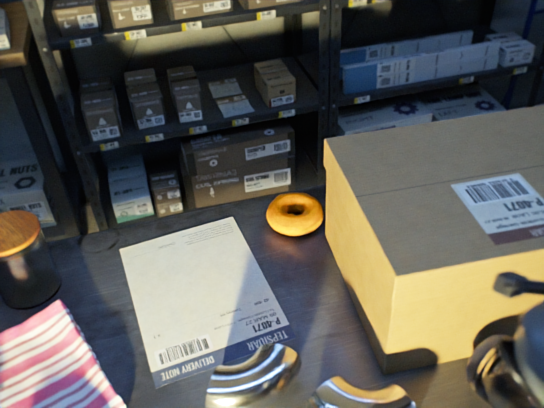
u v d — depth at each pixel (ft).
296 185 7.761
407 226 2.245
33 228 2.705
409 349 2.374
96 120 6.249
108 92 6.425
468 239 2.171
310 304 2.794
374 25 8.070
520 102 9.774
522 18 8.700
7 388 2.449
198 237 3.209
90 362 2.497
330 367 2.506
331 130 7.137
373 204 2.361
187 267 3.028
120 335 2.697
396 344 2.330
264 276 2.957
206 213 3.382
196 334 2.679
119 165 7.756
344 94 7.014
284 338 2.637
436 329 2.321
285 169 7.421
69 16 5.525
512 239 2.160
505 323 2.401
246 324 2.713
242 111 6.765
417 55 6.964
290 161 7.358
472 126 2.798
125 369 2.546
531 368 1.270
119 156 8.243
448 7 8.222
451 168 2.534
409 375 2.457
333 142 2.743
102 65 7.337
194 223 3.315
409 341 2.336
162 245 3.171
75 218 6.930
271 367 2.283
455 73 7.252
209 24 5.864
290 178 7.537
